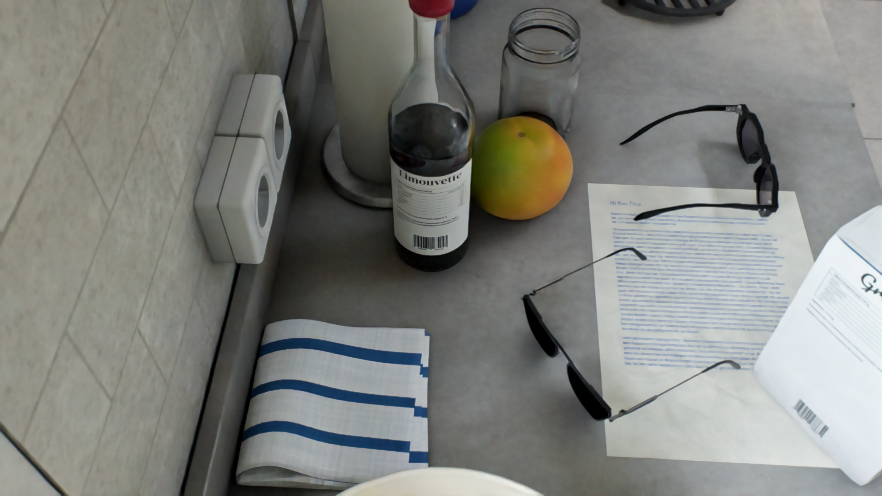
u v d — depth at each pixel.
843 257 0.569
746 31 1.009
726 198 0.845
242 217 0.604
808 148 0.889
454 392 0.712
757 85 0.950
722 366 0.727
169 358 0.563
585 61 0.975
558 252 0.804
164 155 0.538
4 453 0.370
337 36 0.714
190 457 0.626
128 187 0.484
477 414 0.699
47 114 0.388
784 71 0.965
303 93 0.878
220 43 0.646
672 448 0.680
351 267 0.793
